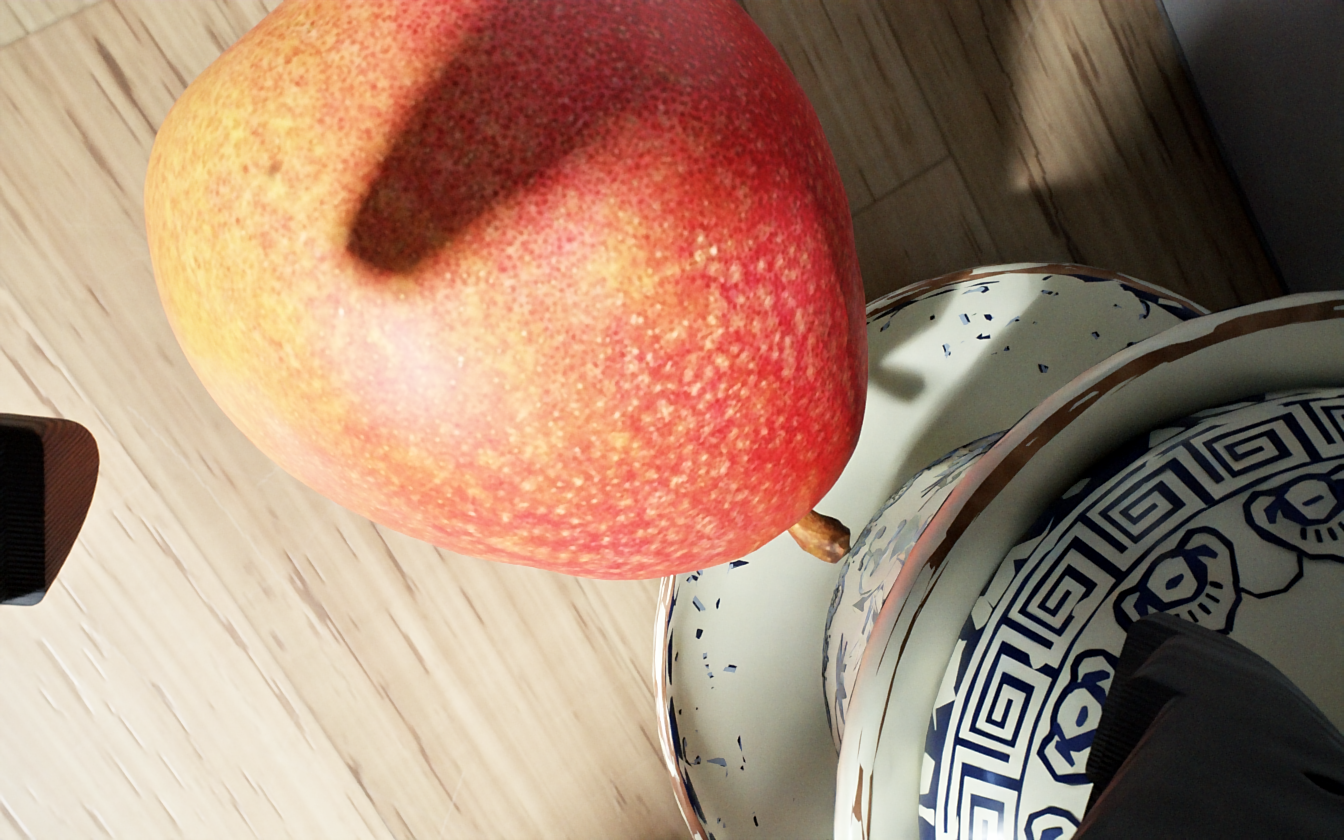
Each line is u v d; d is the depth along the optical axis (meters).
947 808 0.115
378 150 0.109
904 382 0.182
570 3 0.113
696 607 0.174
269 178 0.111
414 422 0.113
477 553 0.130
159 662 0.173
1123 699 0.065
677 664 0.171
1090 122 0.195
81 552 0.170
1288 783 0.057
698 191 0.112
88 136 0.165
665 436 0.118
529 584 0.184
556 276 0.110
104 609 0.171
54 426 0.077
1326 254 0.192
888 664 0.113
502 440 0.114
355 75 0.110
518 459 0.115
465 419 0.113
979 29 0.190
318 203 0.109
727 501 0.129
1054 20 0.192
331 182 0.109
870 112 0.187
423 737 0.183
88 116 0.165
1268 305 0.118
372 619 0.179
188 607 0.173
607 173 0.110
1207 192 0.201
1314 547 0.112
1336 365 0.123
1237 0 0.181
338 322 0.110
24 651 0.170
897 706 0.115
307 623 0.177
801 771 0.186
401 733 0.182
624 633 0.188
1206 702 0.063
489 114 0.109
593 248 0.110
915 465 0.187
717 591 0.177
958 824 0.115
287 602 0.176
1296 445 0.116
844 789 0.115
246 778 0.178
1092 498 0.116
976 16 0.189
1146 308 0.181
